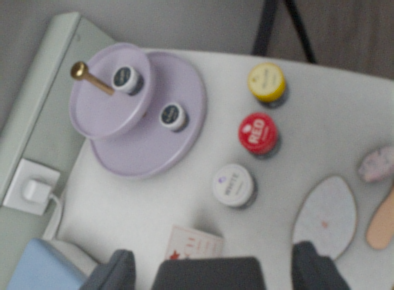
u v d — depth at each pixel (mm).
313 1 924
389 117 236
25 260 492
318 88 313
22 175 560
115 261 178
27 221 604
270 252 322
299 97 332
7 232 589
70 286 410
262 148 329
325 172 291
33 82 575
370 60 734
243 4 922
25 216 599
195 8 798
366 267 229
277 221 325
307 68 328
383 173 220
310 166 307
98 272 168
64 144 597
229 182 353
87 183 586
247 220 355
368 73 739
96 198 560
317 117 310
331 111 296
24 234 610
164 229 444
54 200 623
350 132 274
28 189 558
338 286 96
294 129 331
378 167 225
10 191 558
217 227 384
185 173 442
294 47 978
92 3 634
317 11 910
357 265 238
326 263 114
